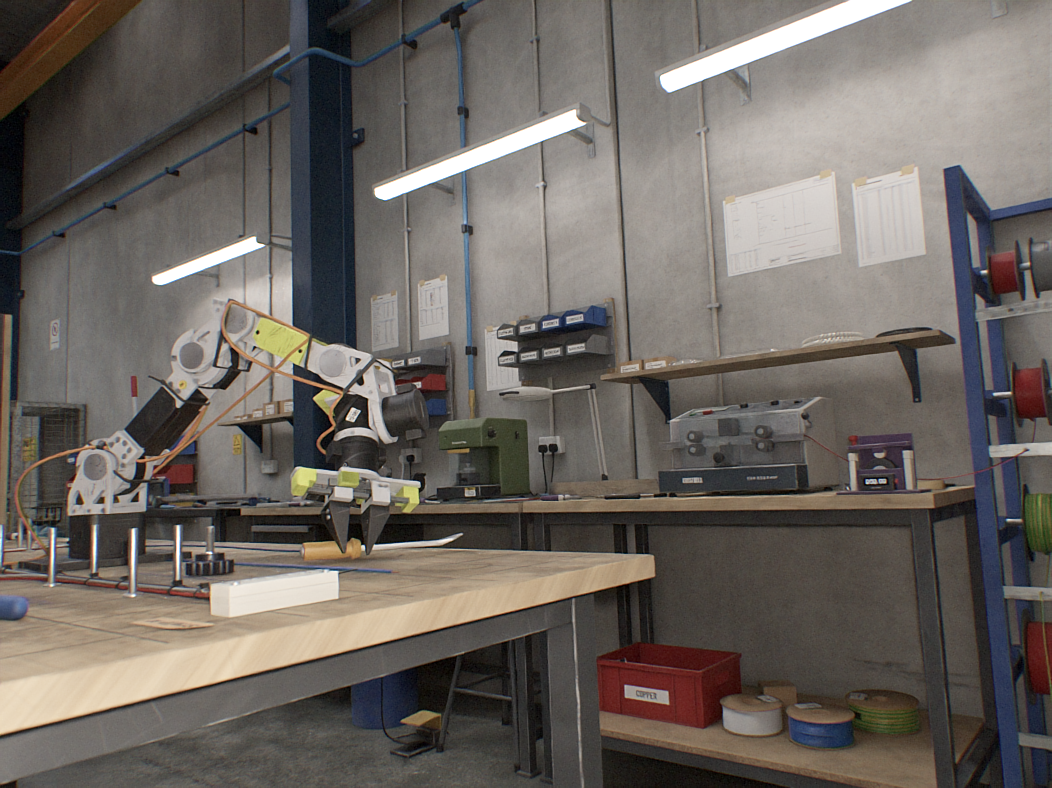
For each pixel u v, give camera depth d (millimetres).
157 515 4175
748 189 2973
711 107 3089
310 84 4287
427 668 3885
